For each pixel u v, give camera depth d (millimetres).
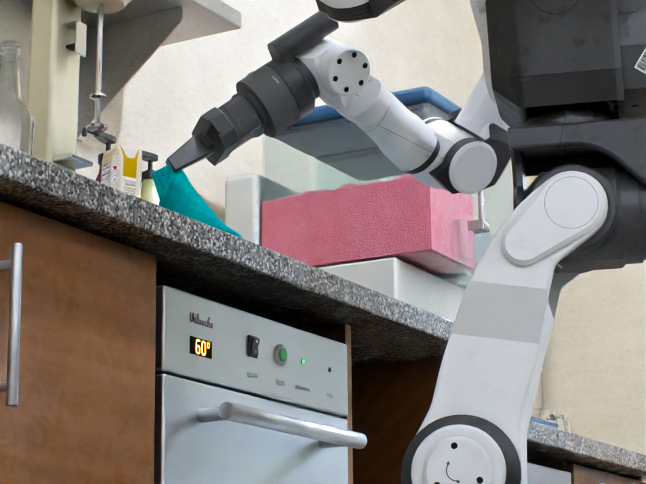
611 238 2052
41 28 2427
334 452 2354
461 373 2046
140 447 1944
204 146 2213
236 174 3374
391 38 4088
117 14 2894
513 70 2077
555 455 3052
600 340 4600
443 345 2638
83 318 1882
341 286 2318
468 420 2014
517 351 2040
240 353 2172
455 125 2469
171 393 2023
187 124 3239
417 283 3040
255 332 2211
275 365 2245
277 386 2242
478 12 2140
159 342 2026
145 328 1985
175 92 3216
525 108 2092
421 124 2362
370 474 2754
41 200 1802
